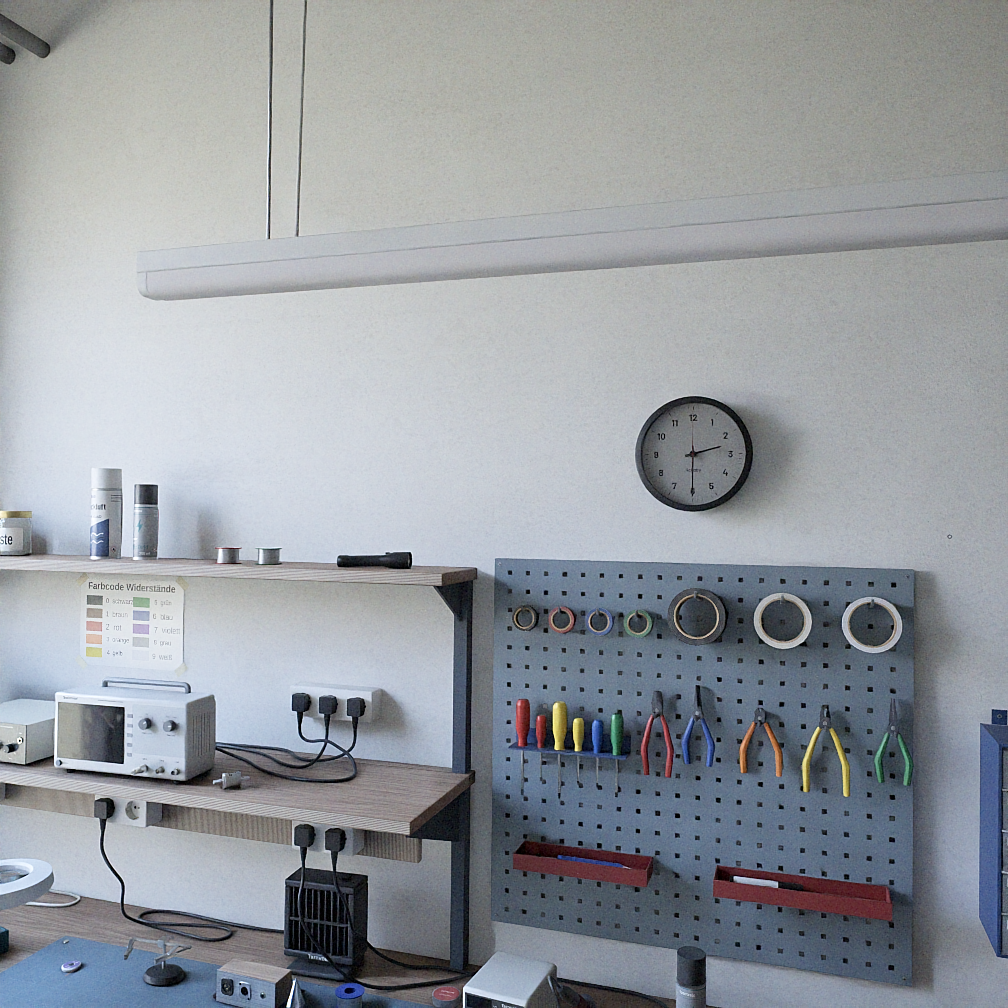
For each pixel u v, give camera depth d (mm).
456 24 1921
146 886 2134
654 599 1754
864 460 1662
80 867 2193
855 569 1643
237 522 2071
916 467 1635
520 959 1704
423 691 1924
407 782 1782
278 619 2034
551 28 1856
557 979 1802
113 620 2171
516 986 1607
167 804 1893
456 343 1911
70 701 1811
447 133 1924
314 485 2011
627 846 1764
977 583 1602
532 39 1869
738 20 1741
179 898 2105
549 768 1814
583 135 1833
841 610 1650
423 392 1933
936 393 1626
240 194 2080
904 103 1649
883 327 1655
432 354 1928
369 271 1335
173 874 2111
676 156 1775
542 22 1862
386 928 1943
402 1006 1701
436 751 1913
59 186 2241
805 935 1661
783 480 1705
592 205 1825
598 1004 1720
